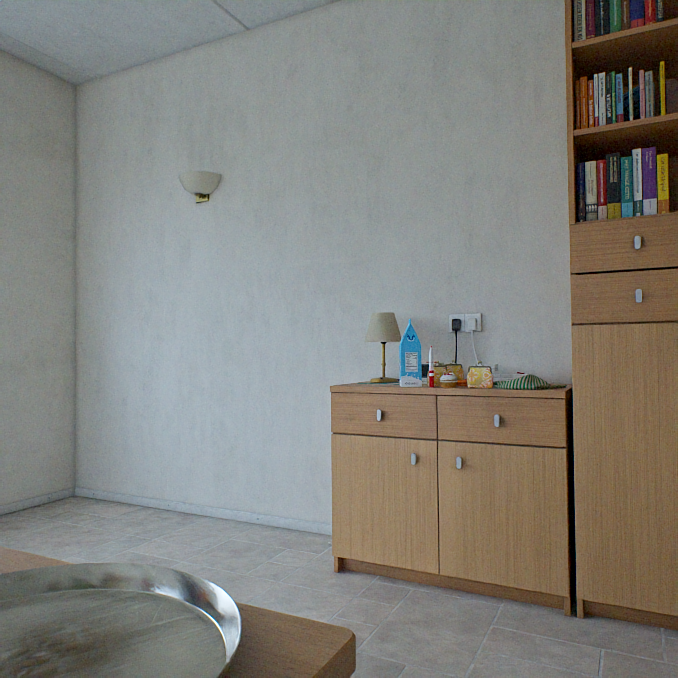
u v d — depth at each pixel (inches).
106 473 137.67
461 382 86.61
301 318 113.62
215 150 124.28
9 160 128.94
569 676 61.52
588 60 79.07
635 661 64.36
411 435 84.89
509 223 95.56
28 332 132.19
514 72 95.64
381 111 106.55
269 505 116.26
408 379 86.64
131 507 130.40
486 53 97.83
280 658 14.73
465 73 99.43
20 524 118.19
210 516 122.72
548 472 76.07
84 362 141.87
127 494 134.38
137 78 135.36
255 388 118.35
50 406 136.82
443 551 82.36
